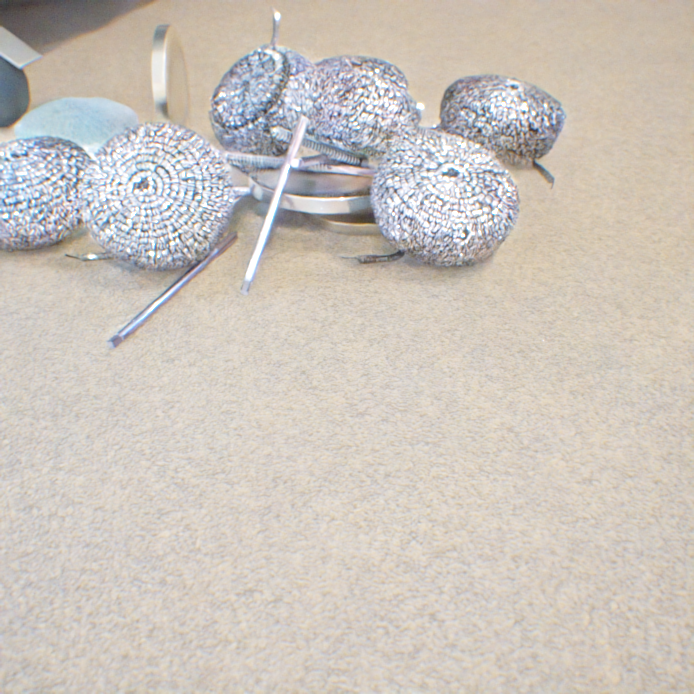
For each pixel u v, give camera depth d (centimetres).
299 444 41.9
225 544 37.1
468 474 40.1
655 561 36.0
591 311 50.5
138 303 52.0
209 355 47.8
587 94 77.7
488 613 34.1
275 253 56.4
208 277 54.2
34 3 104.3
